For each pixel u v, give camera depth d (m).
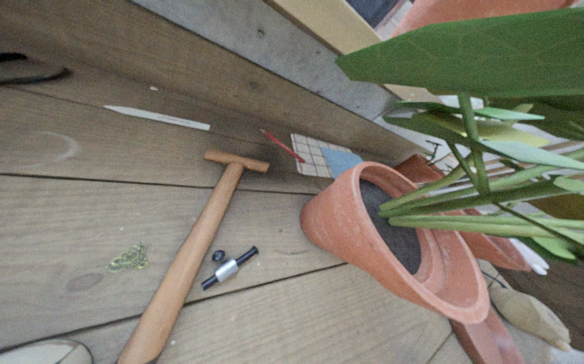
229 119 0.265
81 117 0.151
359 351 0.130
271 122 0.329
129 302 0.092
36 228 0.094
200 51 0.190
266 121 0.323
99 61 0.195
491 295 0.271
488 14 0.106
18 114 0.128
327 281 0.157
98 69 0.201
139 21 0.160
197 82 0.230
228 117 0.267
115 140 0.152
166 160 0.163
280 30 0.188
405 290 0.071
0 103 0.128
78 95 0.164
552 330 0.216
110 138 0.151
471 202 0.060
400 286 0.072
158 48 0.185
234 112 0.287
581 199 0.080
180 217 0.134
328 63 0.230
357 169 0.121
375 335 0.145
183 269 0.100
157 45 0.182
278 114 0.306
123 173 0.136
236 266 0.118
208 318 0.103
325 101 0.280
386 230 0.120
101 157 0.136
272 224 0.171
